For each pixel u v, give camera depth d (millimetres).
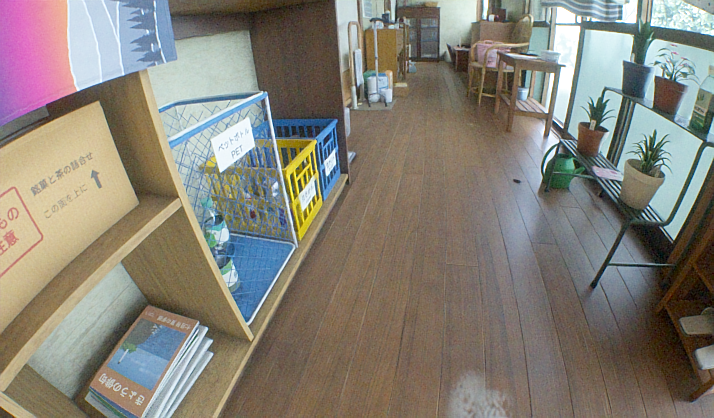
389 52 3279
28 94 180
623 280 795
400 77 3902
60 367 482
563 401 524
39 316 228
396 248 1075
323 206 1233
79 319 566
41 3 163
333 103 1288
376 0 3795
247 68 1255
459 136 2018
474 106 2730
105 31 251
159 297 735
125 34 281
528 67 1780
